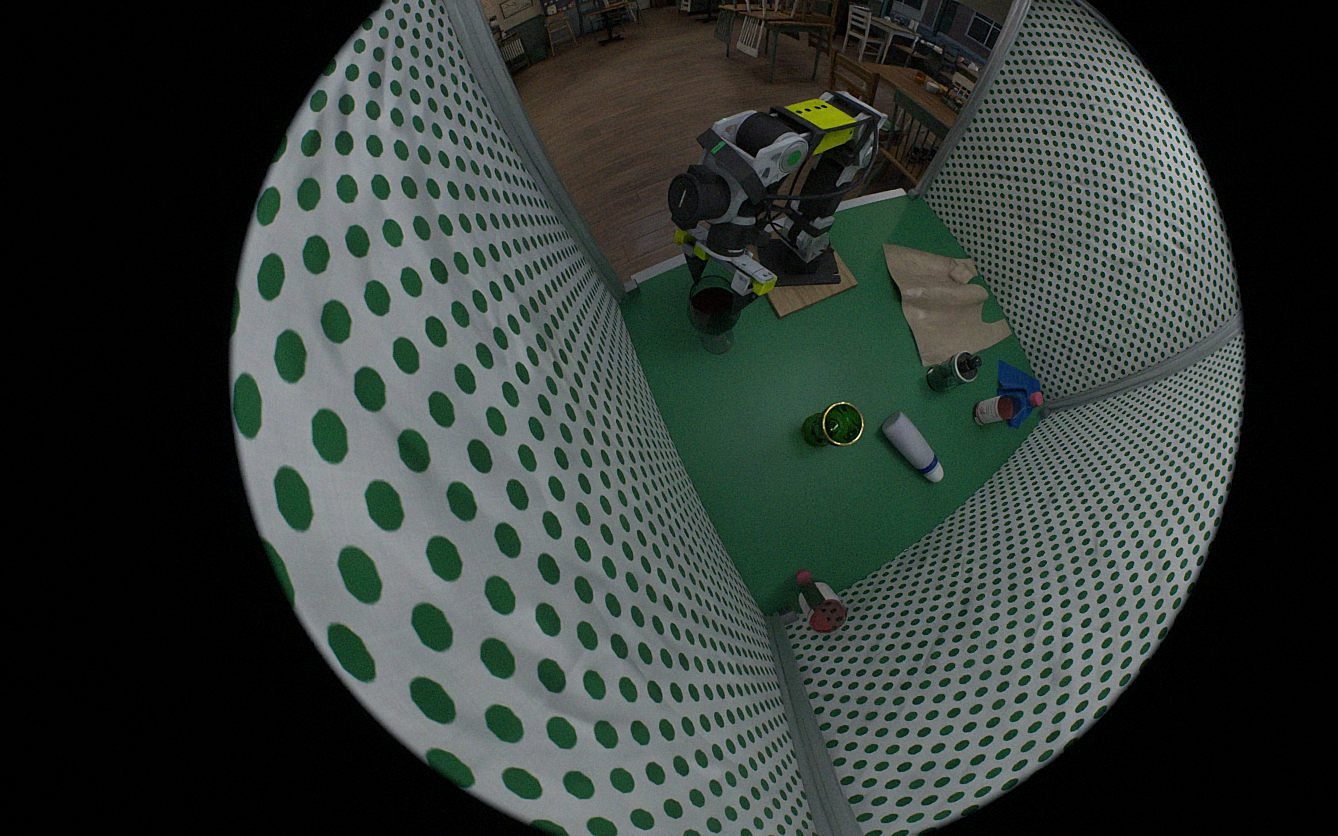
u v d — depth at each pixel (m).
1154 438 0.150
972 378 0.516
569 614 0.093
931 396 0.627
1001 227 0.582
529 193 0.275
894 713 0.155
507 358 0.150
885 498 0.567
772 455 0.592
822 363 0.644
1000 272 0.654
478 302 0.134
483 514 0.083
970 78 1.768
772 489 0.574
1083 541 0.186
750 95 2.198
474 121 0.144
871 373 0.640
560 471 0.159
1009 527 0.363
